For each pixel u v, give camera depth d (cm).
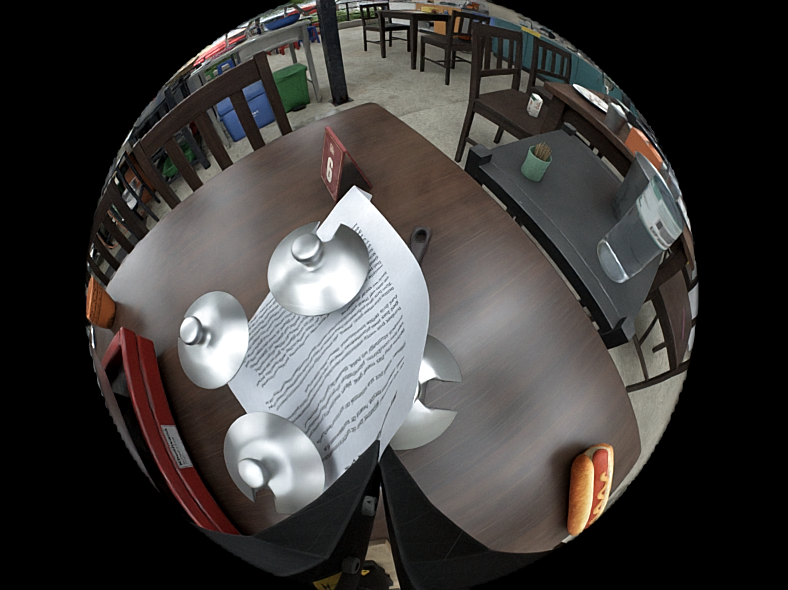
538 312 23.9
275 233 28.2
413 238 25.9
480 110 93.5
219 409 21.0
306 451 12.1
